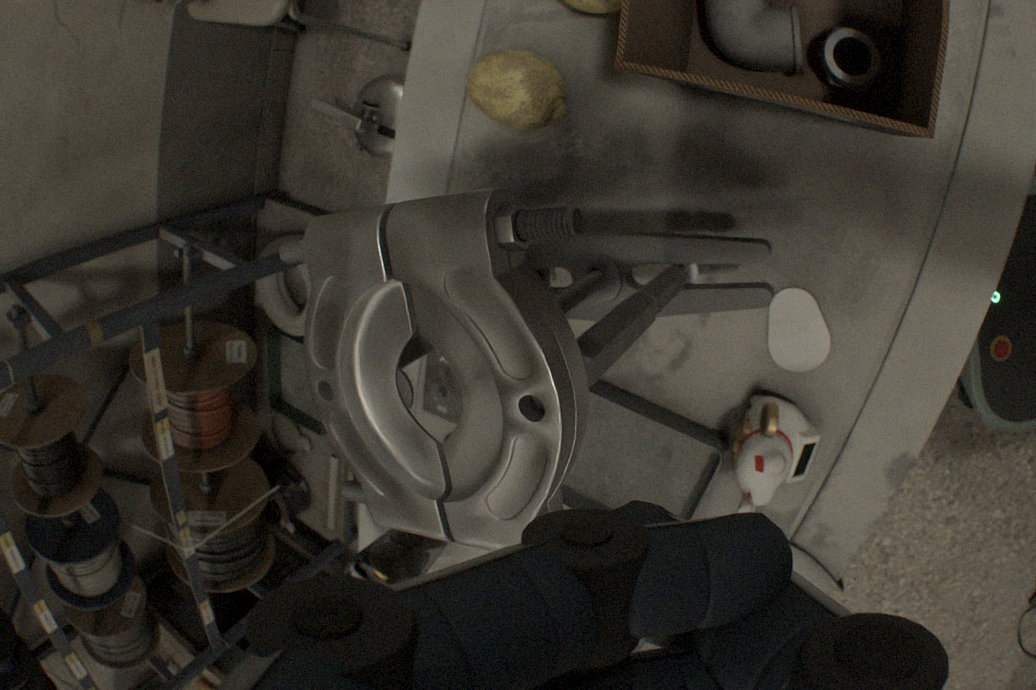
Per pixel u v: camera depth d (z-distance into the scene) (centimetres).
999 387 88.6
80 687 142.5
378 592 5.9
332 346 29.1
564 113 50.6
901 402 49.0
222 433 148.1
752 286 41.7
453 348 26.9
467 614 5.8
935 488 124.2
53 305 116.2
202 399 139.5
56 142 100.8
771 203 49.6
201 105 139.4
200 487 160.3
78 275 121.5
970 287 43.0
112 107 112.4
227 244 170.7
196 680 166.1
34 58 84.2
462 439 28.4
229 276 120.1
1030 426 87.3
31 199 99.8
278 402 195.6
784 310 51.9
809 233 48.9
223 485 165.3
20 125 88.7
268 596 5.6
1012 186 38.3
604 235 45.0
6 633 88.1
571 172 56.4
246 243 178.4
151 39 113.6
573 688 7.4
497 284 23.5
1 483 108.3
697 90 48.9
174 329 149.2
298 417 191.1
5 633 87.9
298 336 178.6
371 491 31.3
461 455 28.8
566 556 6.9
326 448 195.4
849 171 45.6
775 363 54.0
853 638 6.0
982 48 35.6
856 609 143.5
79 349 87.4
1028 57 33.4
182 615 167.5
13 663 88.5
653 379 59.9
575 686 7.5
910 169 43.0
